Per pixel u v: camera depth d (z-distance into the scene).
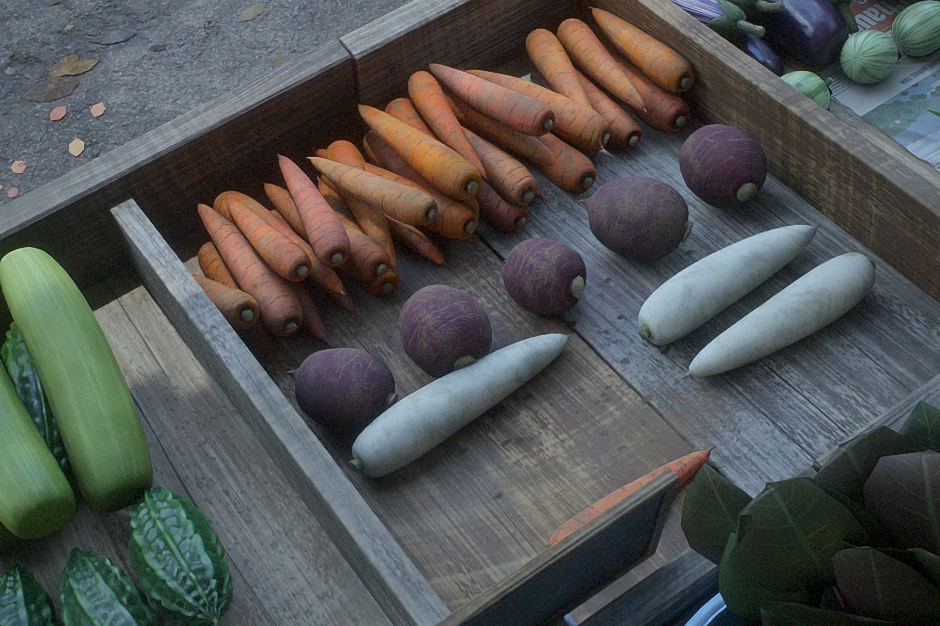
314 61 1.090
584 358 0.997
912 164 1.083
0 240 1.008
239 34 2.173
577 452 0.945
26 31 2.178
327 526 0.904
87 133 2.072
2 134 2.072
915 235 0.974
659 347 0.995
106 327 1.075
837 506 0.509
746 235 1.056
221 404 1.011
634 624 0.724
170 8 2.202
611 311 1.023
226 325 0.954
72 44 2.164
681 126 1.125
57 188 1.028
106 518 0.957
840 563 0.524
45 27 2.183
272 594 0.902
